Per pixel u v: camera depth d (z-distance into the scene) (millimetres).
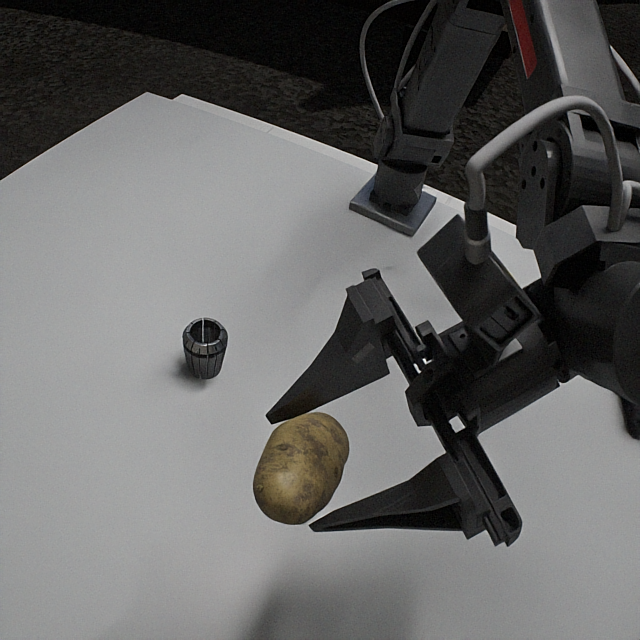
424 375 304
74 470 490
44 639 391
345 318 337
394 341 341
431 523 305
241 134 874
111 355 576
